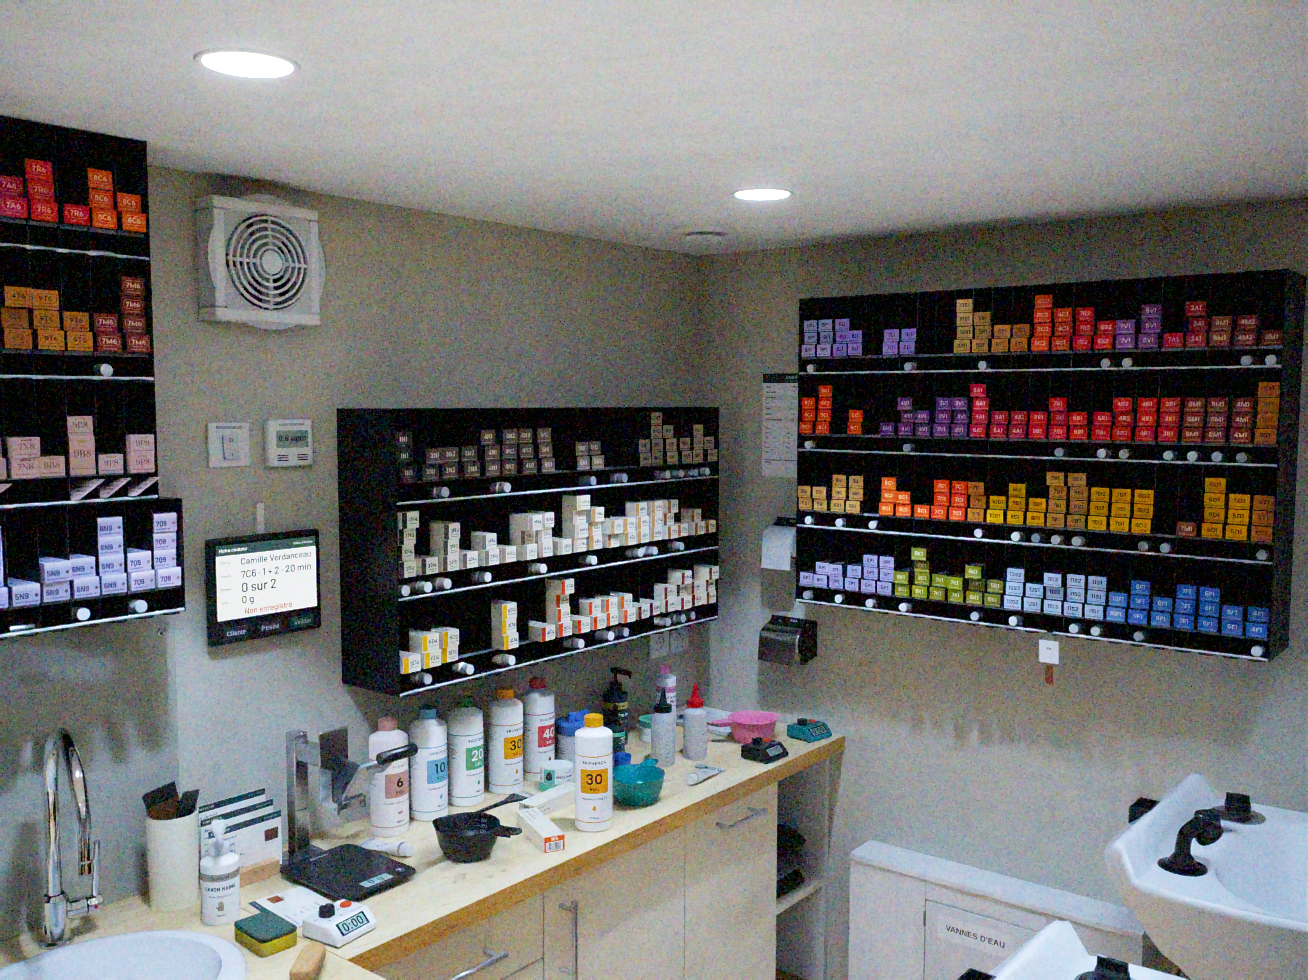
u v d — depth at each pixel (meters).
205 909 1.965
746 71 1.446
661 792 2.635
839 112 1.650
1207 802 2.358
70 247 1.825
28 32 1.302
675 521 3.061
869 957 2.957
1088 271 2.617
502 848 2.305
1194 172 2.081
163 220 2.060
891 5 1.203
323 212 2.317
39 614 1.762
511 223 2.698
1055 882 2.755
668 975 2.567
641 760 2.868
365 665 2.357
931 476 2.793
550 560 2.725
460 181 2.180
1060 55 1.377
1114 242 2.578
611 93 1.551
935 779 2.932
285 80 1.493
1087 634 2.515
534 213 2.552
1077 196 2.326
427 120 1.704
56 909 1.883
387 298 2.450
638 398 3.116
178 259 2.086
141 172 1.852
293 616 2.277
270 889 2.111
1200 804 2.336
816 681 3.132
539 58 1.393
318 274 2.244
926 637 2.922
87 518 1.837
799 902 3.188
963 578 2.655
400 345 2.484
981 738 2.848
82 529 1.850
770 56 1.382
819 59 1.394
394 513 2.269
